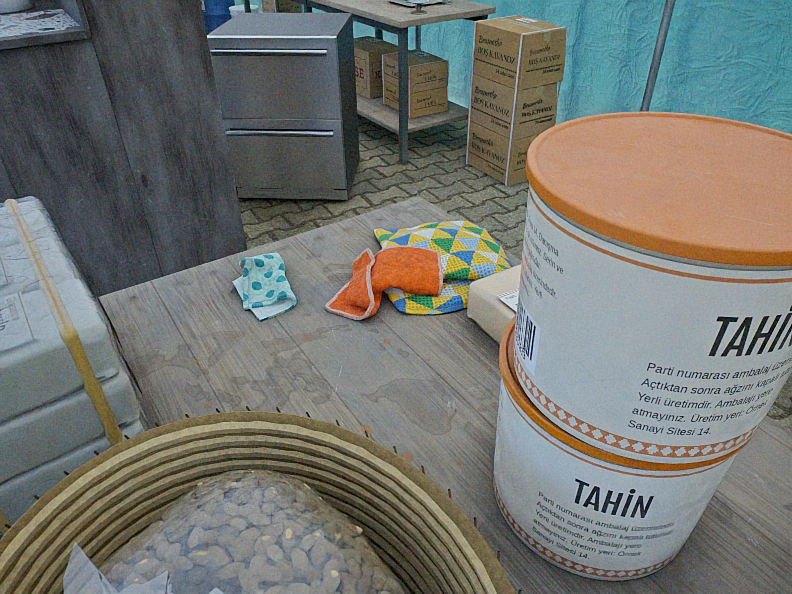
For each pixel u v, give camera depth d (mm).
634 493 416
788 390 1941
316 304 821
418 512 424
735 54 2560
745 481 574
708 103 2725
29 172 1682
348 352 737
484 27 2991
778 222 300
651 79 2860
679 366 329
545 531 487
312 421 464
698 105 2766
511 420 470
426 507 419
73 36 1566
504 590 354
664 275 300
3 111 1576
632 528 443
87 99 1673
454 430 632
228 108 2787
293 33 2640
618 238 300
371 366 716
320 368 714
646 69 2929
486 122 3216
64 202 1773
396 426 637
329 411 657
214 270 895
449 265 839
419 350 739
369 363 720
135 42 1669
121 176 1828
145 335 770
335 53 2604
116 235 1910
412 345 747
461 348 741
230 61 2657
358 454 449
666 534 454
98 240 1886
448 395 674
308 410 658
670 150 379
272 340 758
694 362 326
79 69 1626
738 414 356
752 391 344
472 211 2998
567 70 3377
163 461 466
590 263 325
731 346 316
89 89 1663
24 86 1575
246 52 2581
